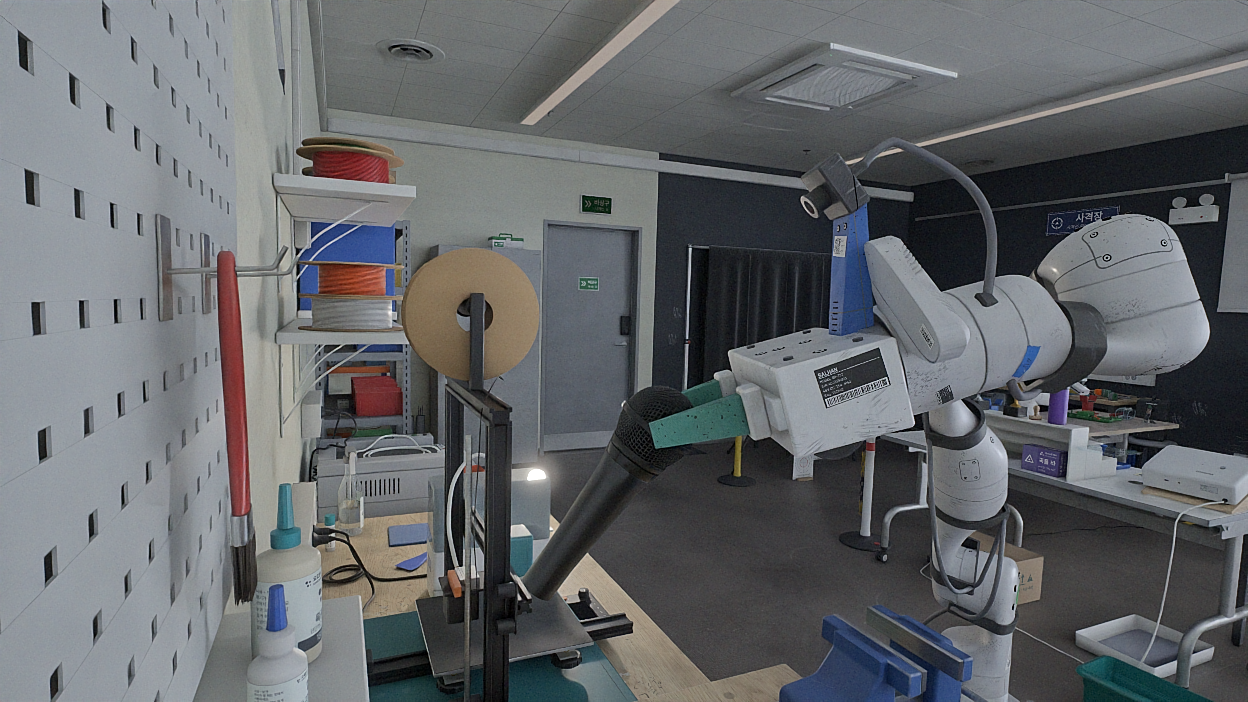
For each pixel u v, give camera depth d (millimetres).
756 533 4018
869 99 4248
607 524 415
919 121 4783
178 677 353
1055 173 5854
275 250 1196
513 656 934
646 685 1088
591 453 5968
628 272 6121
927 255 7130
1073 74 3748
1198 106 4257
